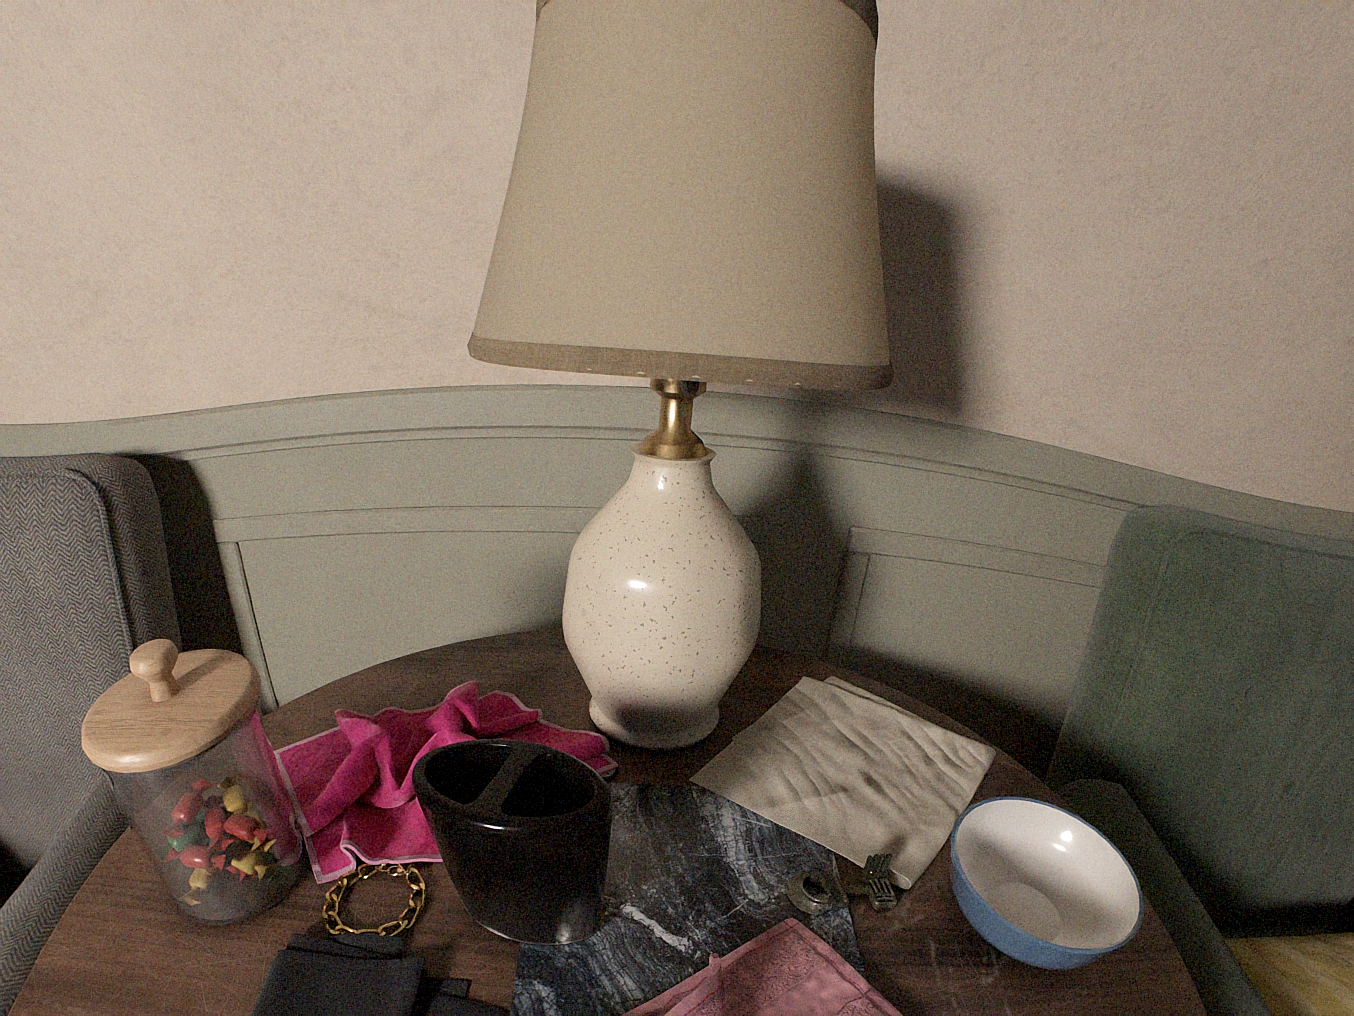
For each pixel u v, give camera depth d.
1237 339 0.587
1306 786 0.730
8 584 0.557
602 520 0.478
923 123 0.485
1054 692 0.898
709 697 0.534
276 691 0.879
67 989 0.351
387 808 0.494
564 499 0.734
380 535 0.750
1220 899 0.817
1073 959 0.375
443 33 0.446
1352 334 0.583
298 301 0.571
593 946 0.416
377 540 0.753
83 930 0.385
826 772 0.553
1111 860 0.437
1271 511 0.692
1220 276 0.552
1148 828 0.659
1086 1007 0.395
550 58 0.266
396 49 0.450
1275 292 0.560
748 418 0.664
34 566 0.554
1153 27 0.453
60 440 0.620
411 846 0.466
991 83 0.468
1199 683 0.654
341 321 0.590
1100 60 0.461
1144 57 0.461
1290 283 0.556
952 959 0.423
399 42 0.448
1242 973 0.513
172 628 0.690
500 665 0.655
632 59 0.245
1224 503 0.690
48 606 0.575
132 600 0.617
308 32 0.444
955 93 0.472
